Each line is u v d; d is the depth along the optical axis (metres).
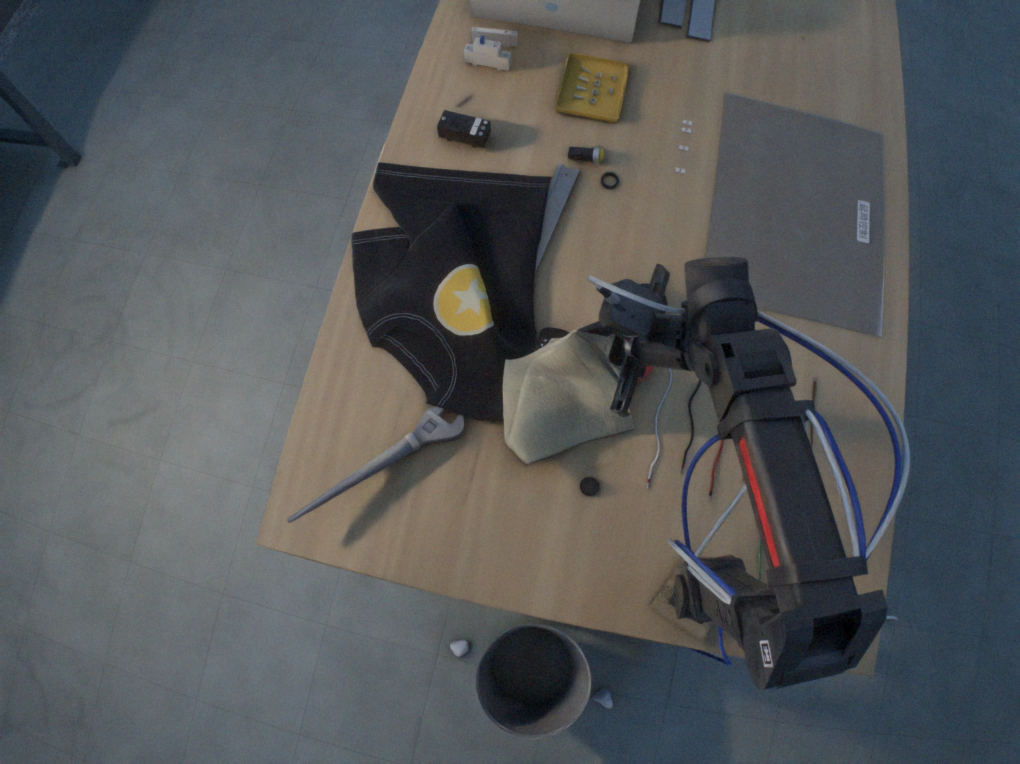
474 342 0.975
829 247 1.055
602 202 1.078
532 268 1.031
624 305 0.655
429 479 0.954
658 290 0.755
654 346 0.702
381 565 0.920
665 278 0.755
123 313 1.956
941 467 1.805
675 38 1.179
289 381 1.891
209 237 2.026
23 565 1.733
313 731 1.622
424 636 1.695
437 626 1.702
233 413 1.865
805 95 1.144
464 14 1.197
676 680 1.657
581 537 0.930
